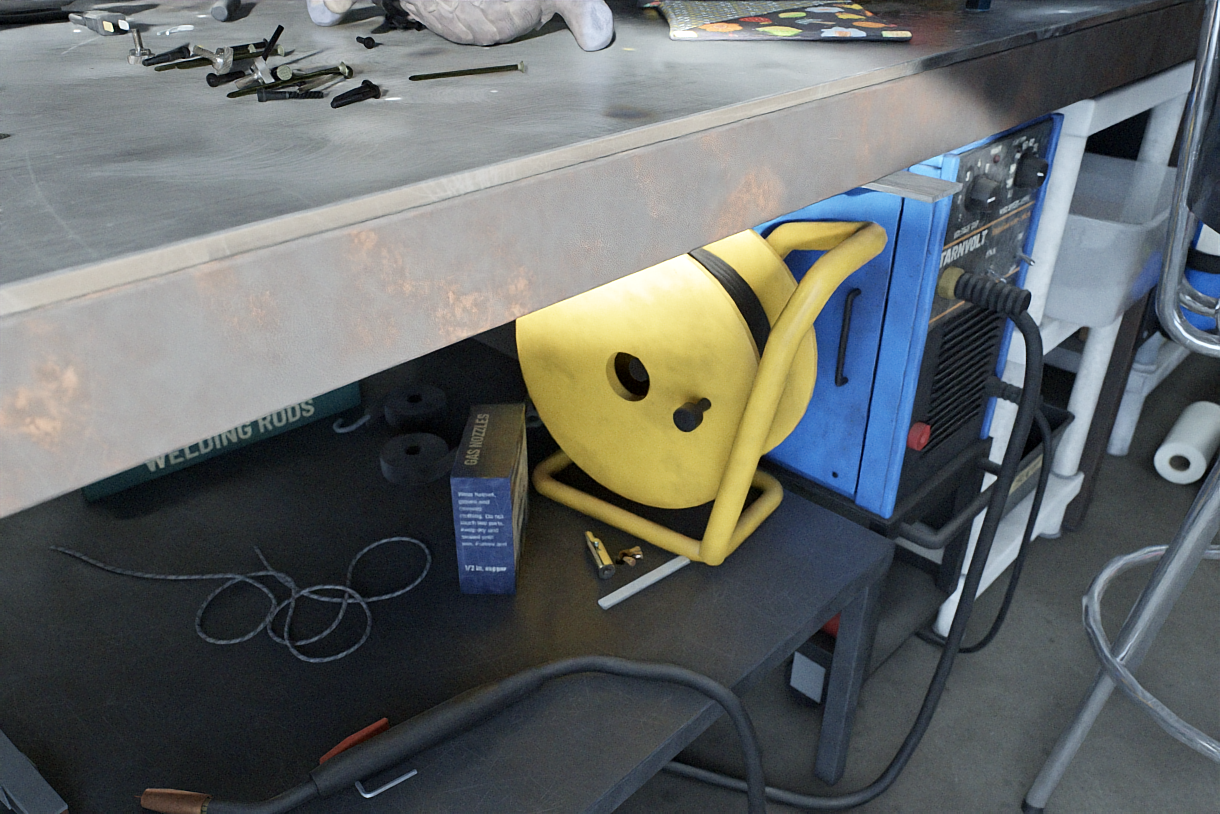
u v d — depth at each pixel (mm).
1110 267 1344
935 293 1027
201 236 385
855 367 1099
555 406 1143
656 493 1100
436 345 495
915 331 1028
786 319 869
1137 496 1893
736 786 1277
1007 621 1578
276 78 653
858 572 1062
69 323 360
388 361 476
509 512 971
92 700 894
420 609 1005
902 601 1419
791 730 1377
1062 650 1521
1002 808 1266
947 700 1428
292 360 436
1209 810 1265
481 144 512
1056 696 1437
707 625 987
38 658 940
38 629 975
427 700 896
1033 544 1757
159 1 1014
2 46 767
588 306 1046
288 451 1271
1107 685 1135
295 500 1174
